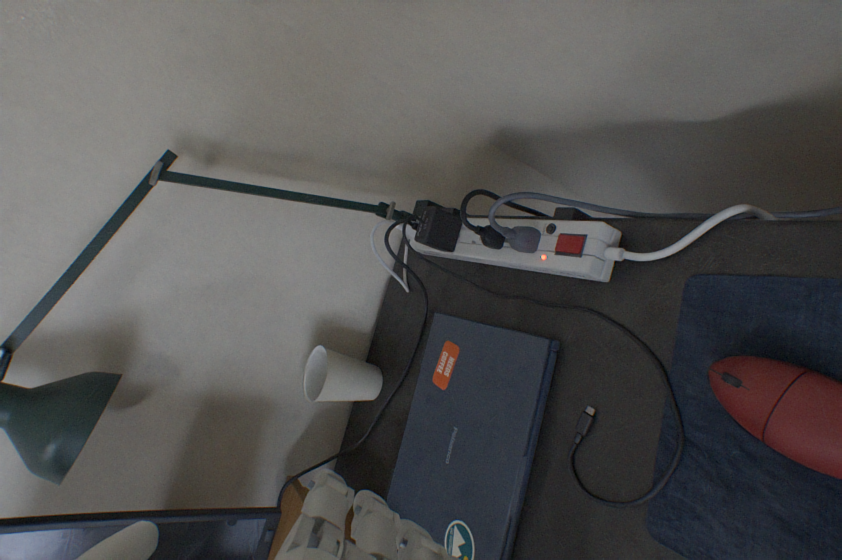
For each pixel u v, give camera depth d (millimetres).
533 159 949
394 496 611
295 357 762
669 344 396
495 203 471
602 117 693
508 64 626
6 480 582
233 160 678
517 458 467
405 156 832
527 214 1011
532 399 472
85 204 590
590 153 835
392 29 625
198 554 538
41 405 506
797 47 455
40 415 500
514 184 981
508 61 618
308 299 763
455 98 777
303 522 120
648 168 824
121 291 621
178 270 655
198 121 648
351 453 766
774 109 557
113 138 598
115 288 617
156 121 621
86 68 576
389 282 815
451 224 613
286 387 760
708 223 387
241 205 691
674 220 424
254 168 695
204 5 636
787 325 332
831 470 278
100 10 578
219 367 699
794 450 290
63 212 579
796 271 339
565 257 468
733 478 334
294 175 728
